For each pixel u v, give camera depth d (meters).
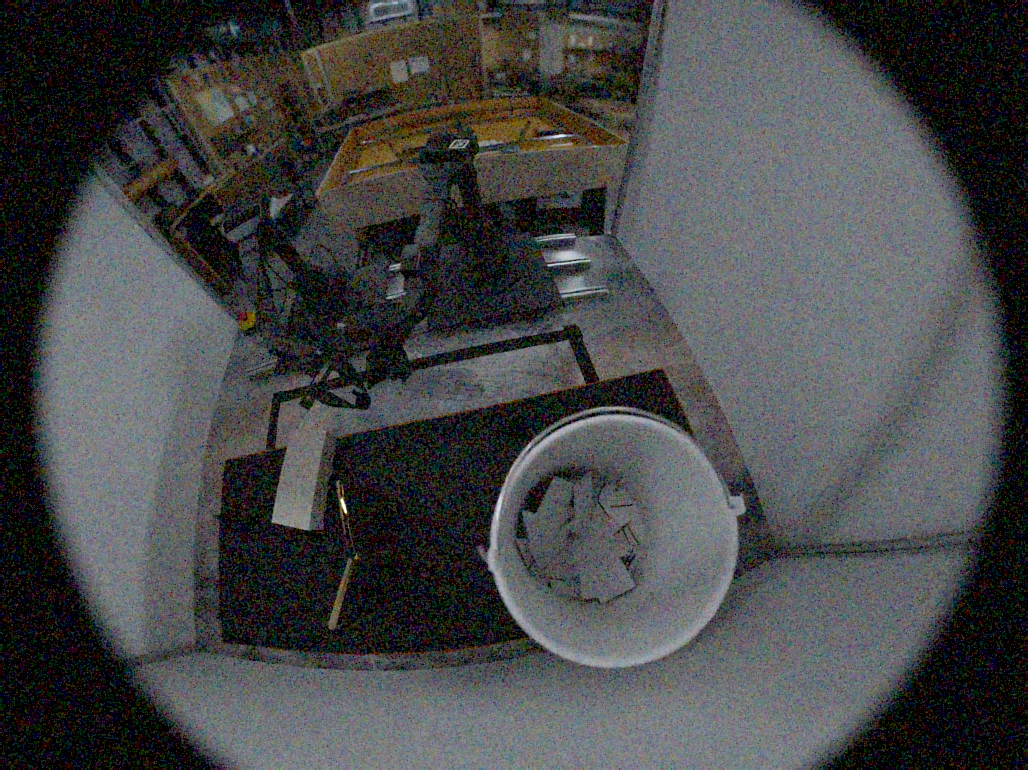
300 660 0.401
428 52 2.420
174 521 0.456
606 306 0.827
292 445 0.574
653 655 0.231
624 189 0.818
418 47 2.328
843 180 0.231
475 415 0.677
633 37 4.543
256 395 0.715
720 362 0.641
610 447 0.451
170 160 1.515
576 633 0.304
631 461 0.473
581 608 0.415
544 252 0.949
